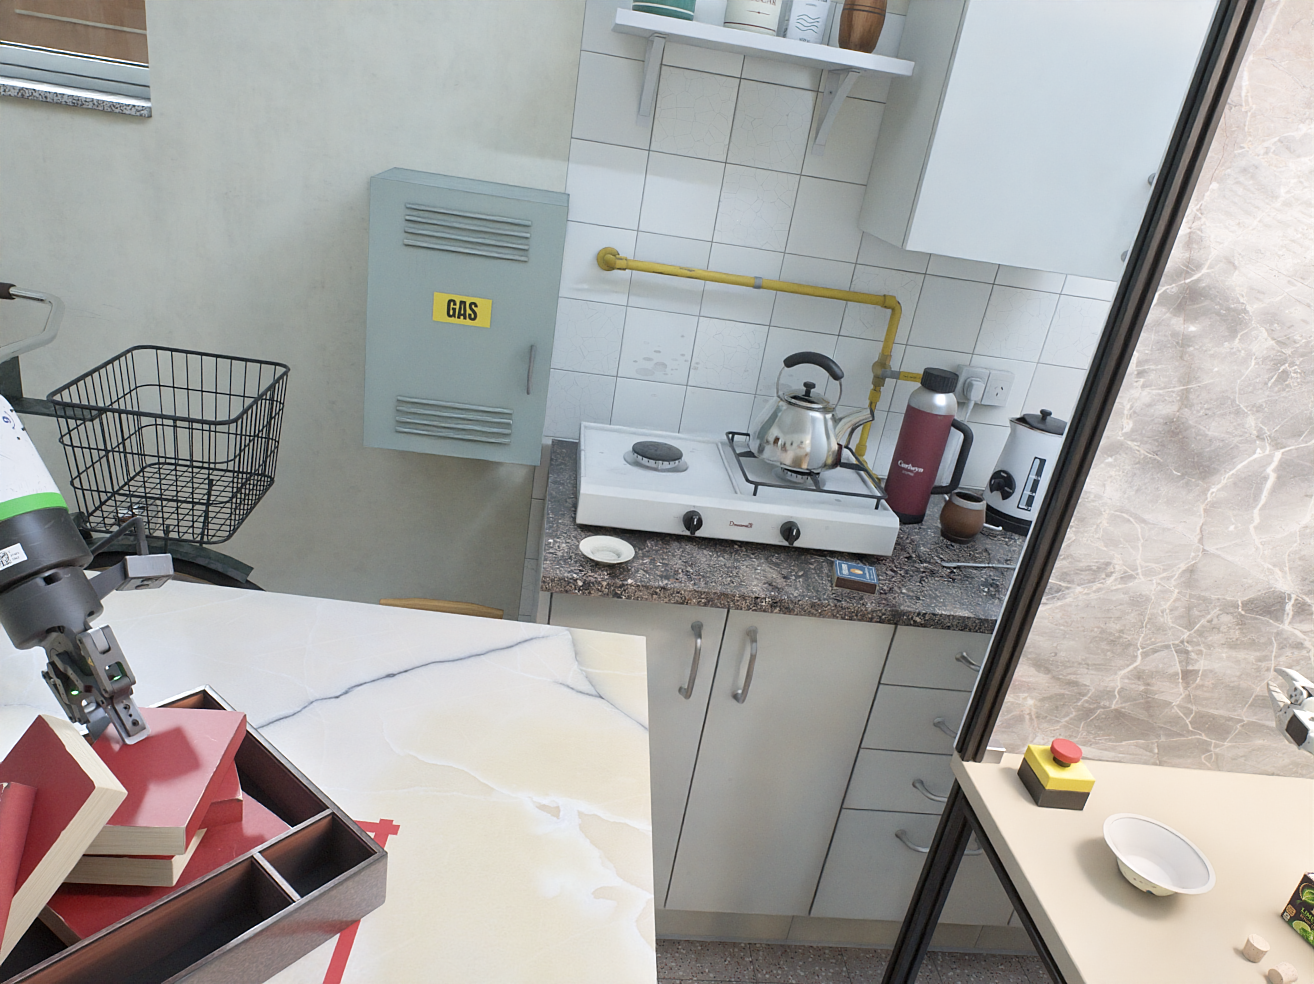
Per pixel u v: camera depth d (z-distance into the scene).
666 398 1.920
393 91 1.642
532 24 1.616
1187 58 1.440
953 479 1.751
